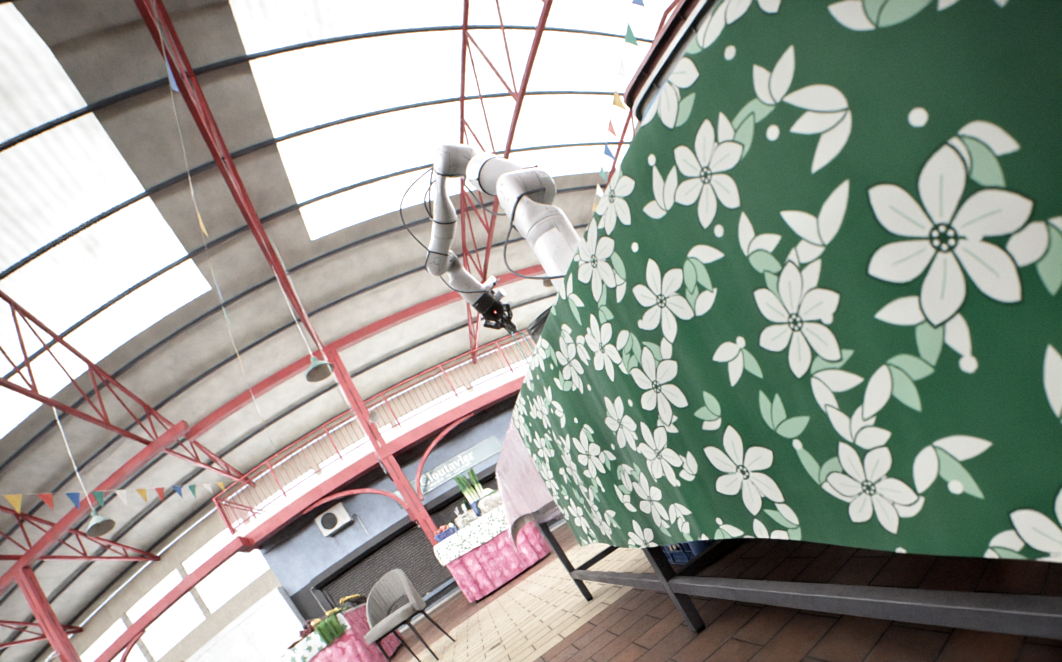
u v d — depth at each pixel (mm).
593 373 604
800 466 392
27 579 3014
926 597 437
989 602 366
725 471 491
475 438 9842
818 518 411
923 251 185
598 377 599
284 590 7550
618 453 694
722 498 524
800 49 138
